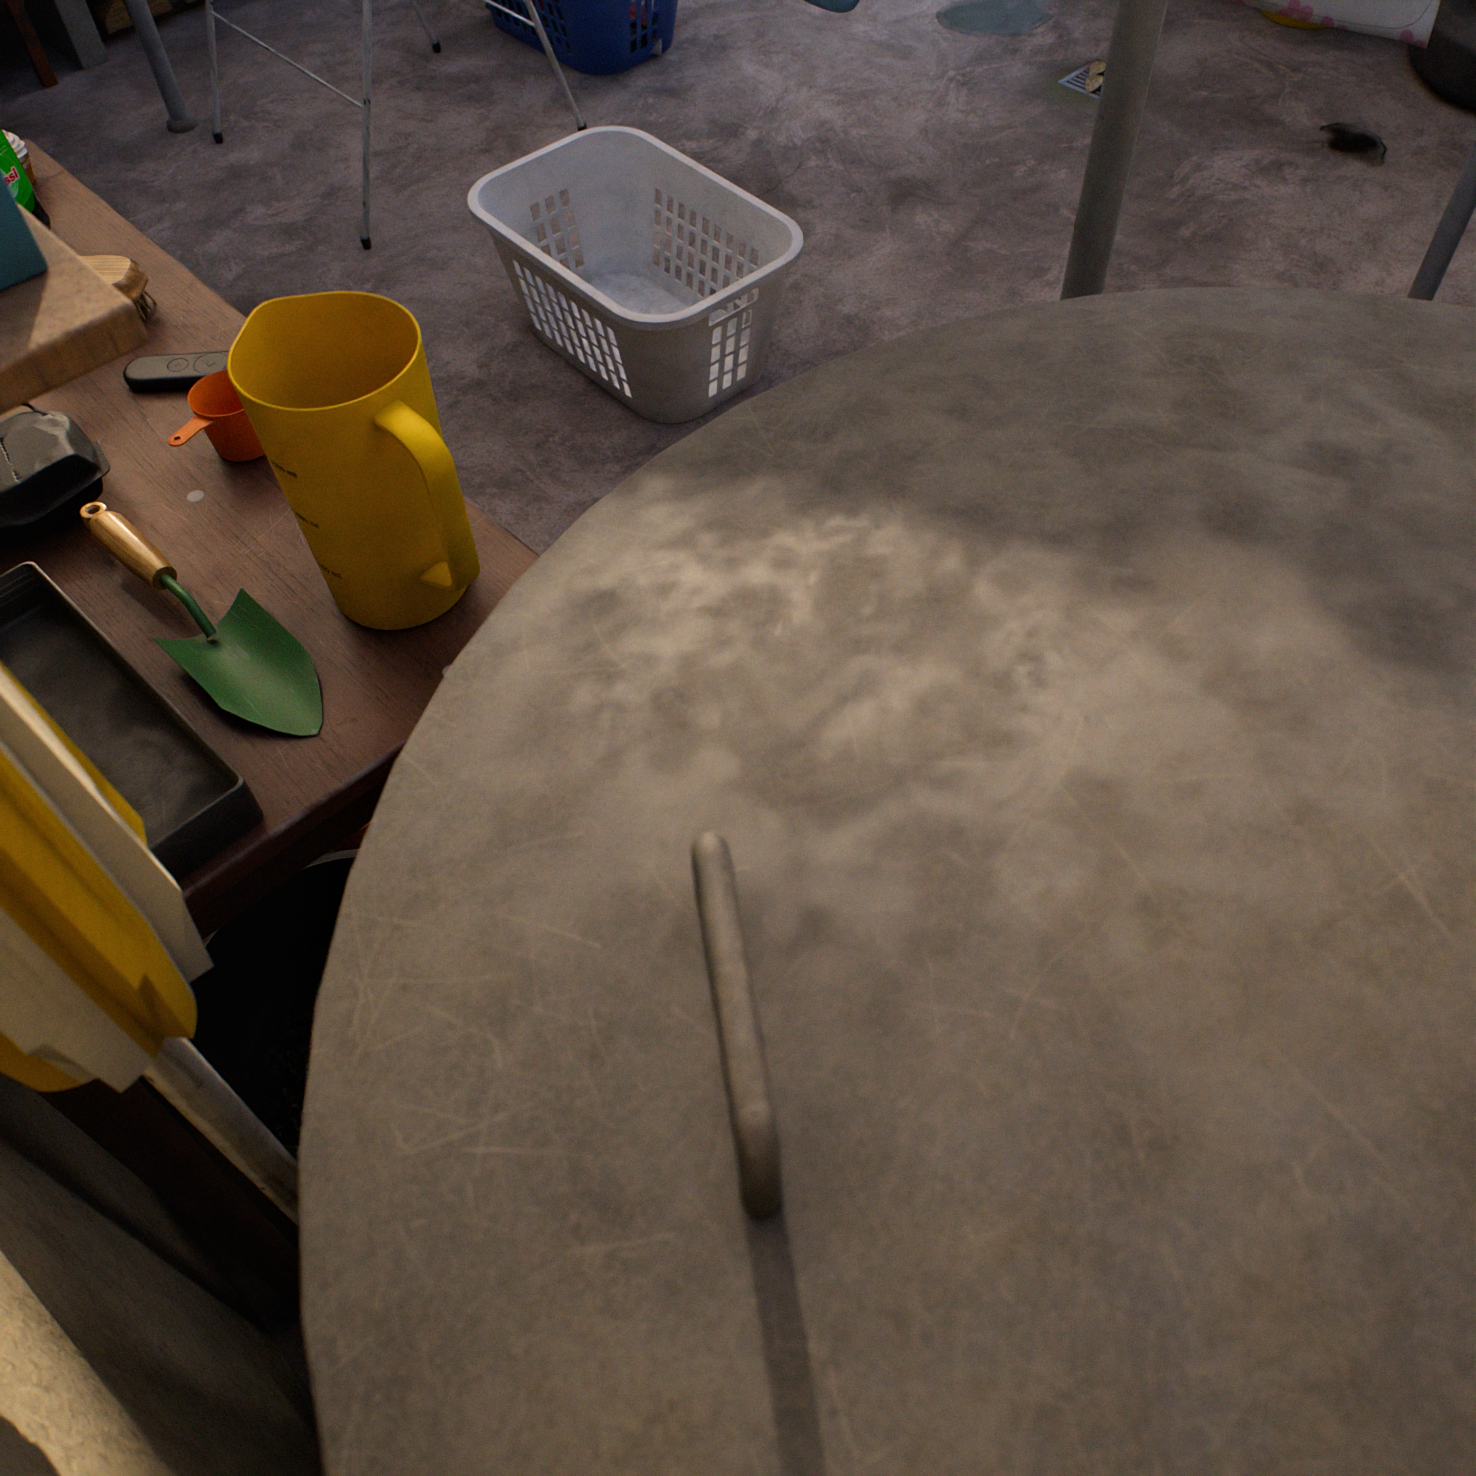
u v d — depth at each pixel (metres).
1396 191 2.733
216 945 1.527
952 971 0.484
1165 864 0.492
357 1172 0.495
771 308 2.273
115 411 1.162
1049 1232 0.429
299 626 1.001
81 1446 0.639
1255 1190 0.424
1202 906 0.480
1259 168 2.800
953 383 0.744
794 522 0.667
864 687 0.578
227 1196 1.181
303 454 0.846
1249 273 2.575
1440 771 0.507
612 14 2.983
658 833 0.550
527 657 0.642
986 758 0.539
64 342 0.571
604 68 3.097
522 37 3.212
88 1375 0.730
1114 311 0.800
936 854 0.515
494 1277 0.459
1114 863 0.496
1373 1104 0.433
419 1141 0.495
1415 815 0.494
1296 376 0.721
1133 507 0.636
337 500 0.878
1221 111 2.945
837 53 3.154
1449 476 0.643
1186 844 0.496
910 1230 0.437
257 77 3.160
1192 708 0.536
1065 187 2.776
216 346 1.215
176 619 1.009
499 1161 0.481
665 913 0.526
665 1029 0.496
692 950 0.513
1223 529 0.616
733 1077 0.425
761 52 3.167
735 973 0.446
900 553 0.636
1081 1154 0.440
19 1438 0.574
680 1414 0.422
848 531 0.654
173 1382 0.894
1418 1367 0.395
